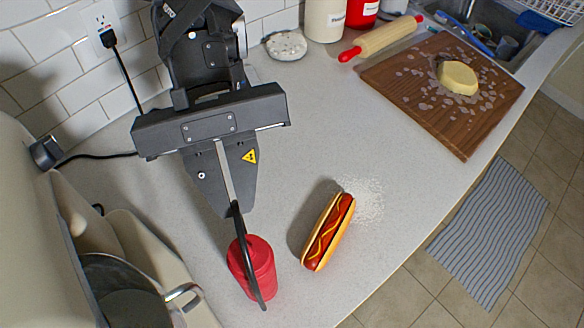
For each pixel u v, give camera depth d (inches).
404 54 30.48
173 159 23.72
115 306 14.08
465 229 57.89
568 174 65.75
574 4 45.39
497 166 66.80
